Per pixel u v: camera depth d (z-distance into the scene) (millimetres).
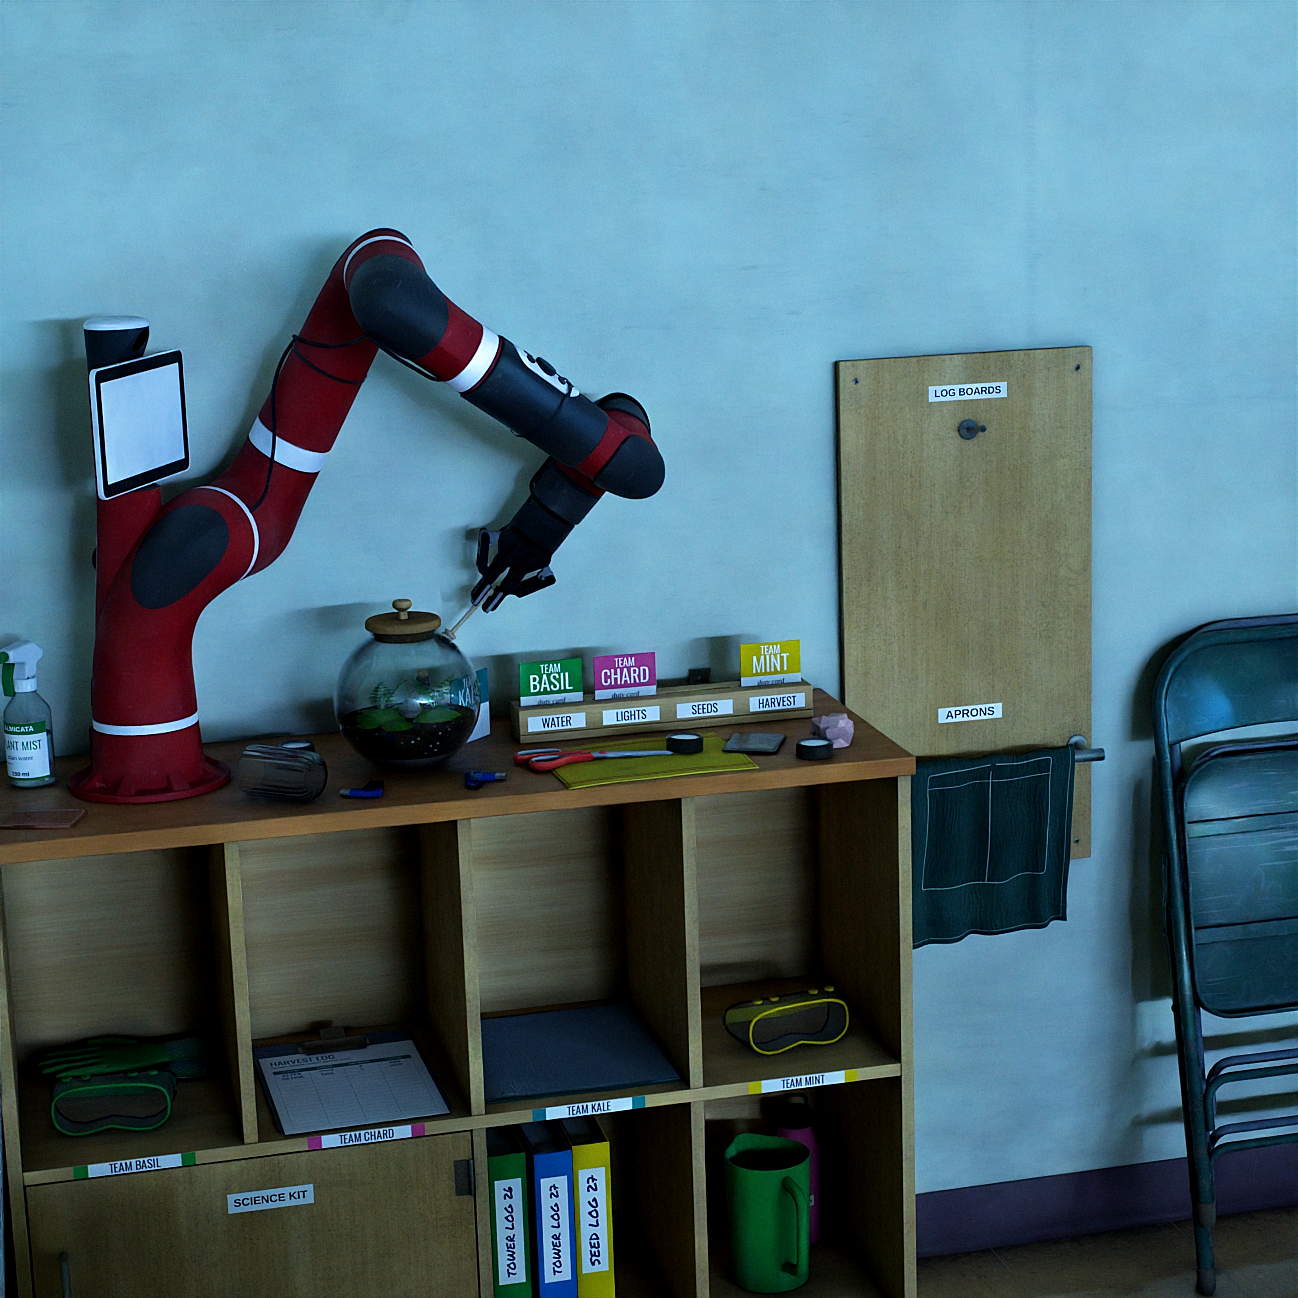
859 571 3860
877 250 3790
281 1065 3652
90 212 3516
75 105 3484
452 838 3431
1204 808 3989
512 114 3626
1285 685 4050
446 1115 3470
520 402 3368
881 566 3867
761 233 3744
